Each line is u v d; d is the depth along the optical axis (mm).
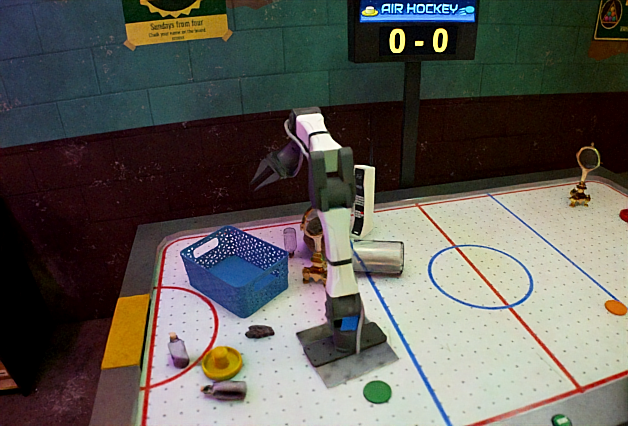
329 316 942
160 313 1131
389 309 1125
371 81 1932
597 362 910
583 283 1170
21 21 1466
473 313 1092
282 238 1456
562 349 956
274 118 1917
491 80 2061
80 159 1790
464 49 1449
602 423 748
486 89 2080
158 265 1333
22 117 1639
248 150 1963
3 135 1652
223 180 2006
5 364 1634
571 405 793
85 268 2055
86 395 1766
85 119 1713
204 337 1050
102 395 859
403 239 1426
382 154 2131
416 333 1041
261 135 1942
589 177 1801
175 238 1474
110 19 1549
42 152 1731
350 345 966
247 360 982
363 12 1313
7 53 1506
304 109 1042
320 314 1119
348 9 1358
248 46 1734
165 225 1515
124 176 1879
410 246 1387
